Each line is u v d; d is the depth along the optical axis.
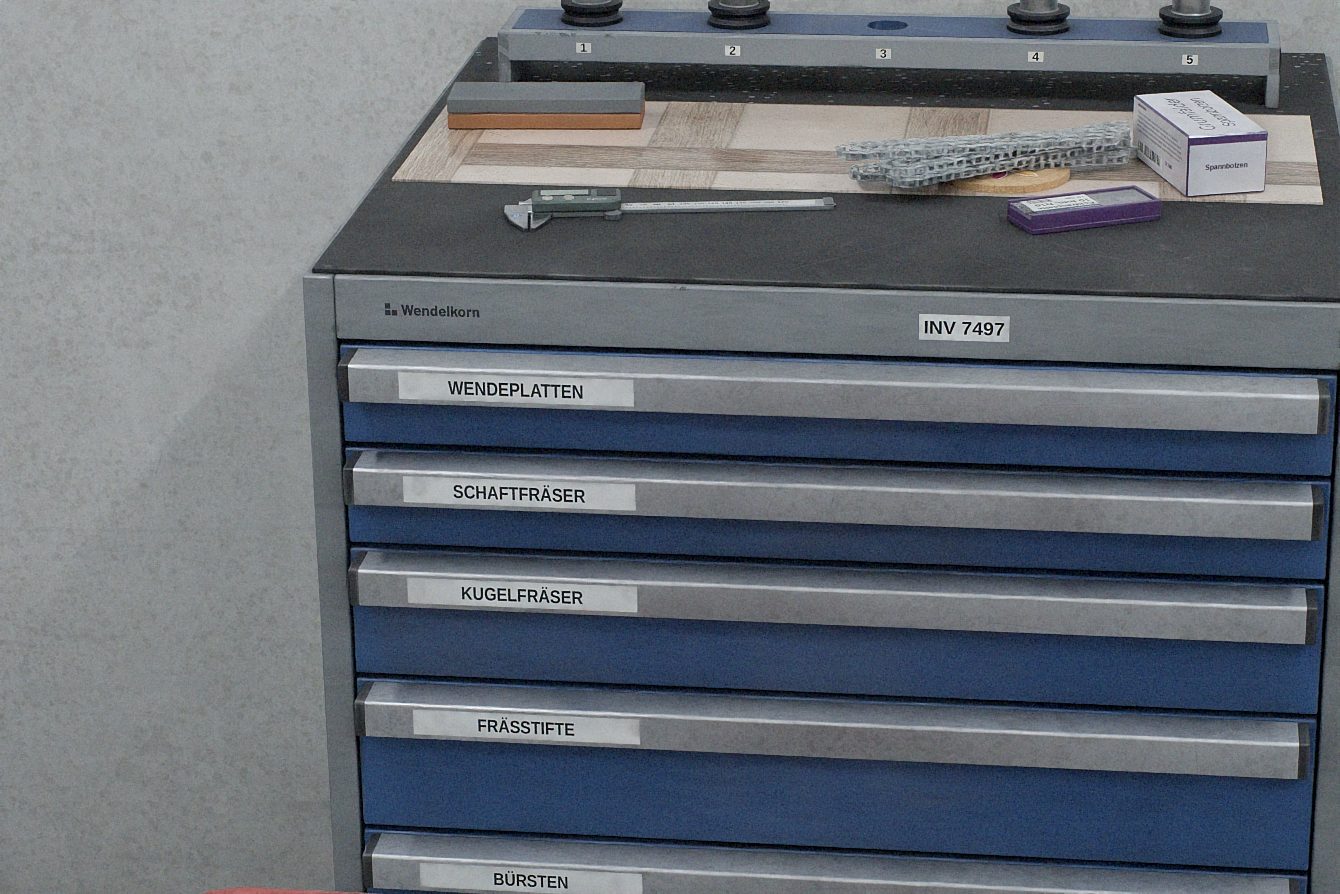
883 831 2.422
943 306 2.280
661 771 2.429
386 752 2.453
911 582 2.334
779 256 2.346
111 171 3.042
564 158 2.575
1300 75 2.784
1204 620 2.297
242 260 3.055
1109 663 2.354
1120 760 2.341
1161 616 2.300
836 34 2.727
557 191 2.454
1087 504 2.279
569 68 2.836
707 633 2.386
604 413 2.339
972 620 2.319
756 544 2.358
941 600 2.317
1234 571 2.318
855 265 2.325
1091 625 2.309
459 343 2.347
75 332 3.101
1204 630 2.300
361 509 2.388
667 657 2.397
